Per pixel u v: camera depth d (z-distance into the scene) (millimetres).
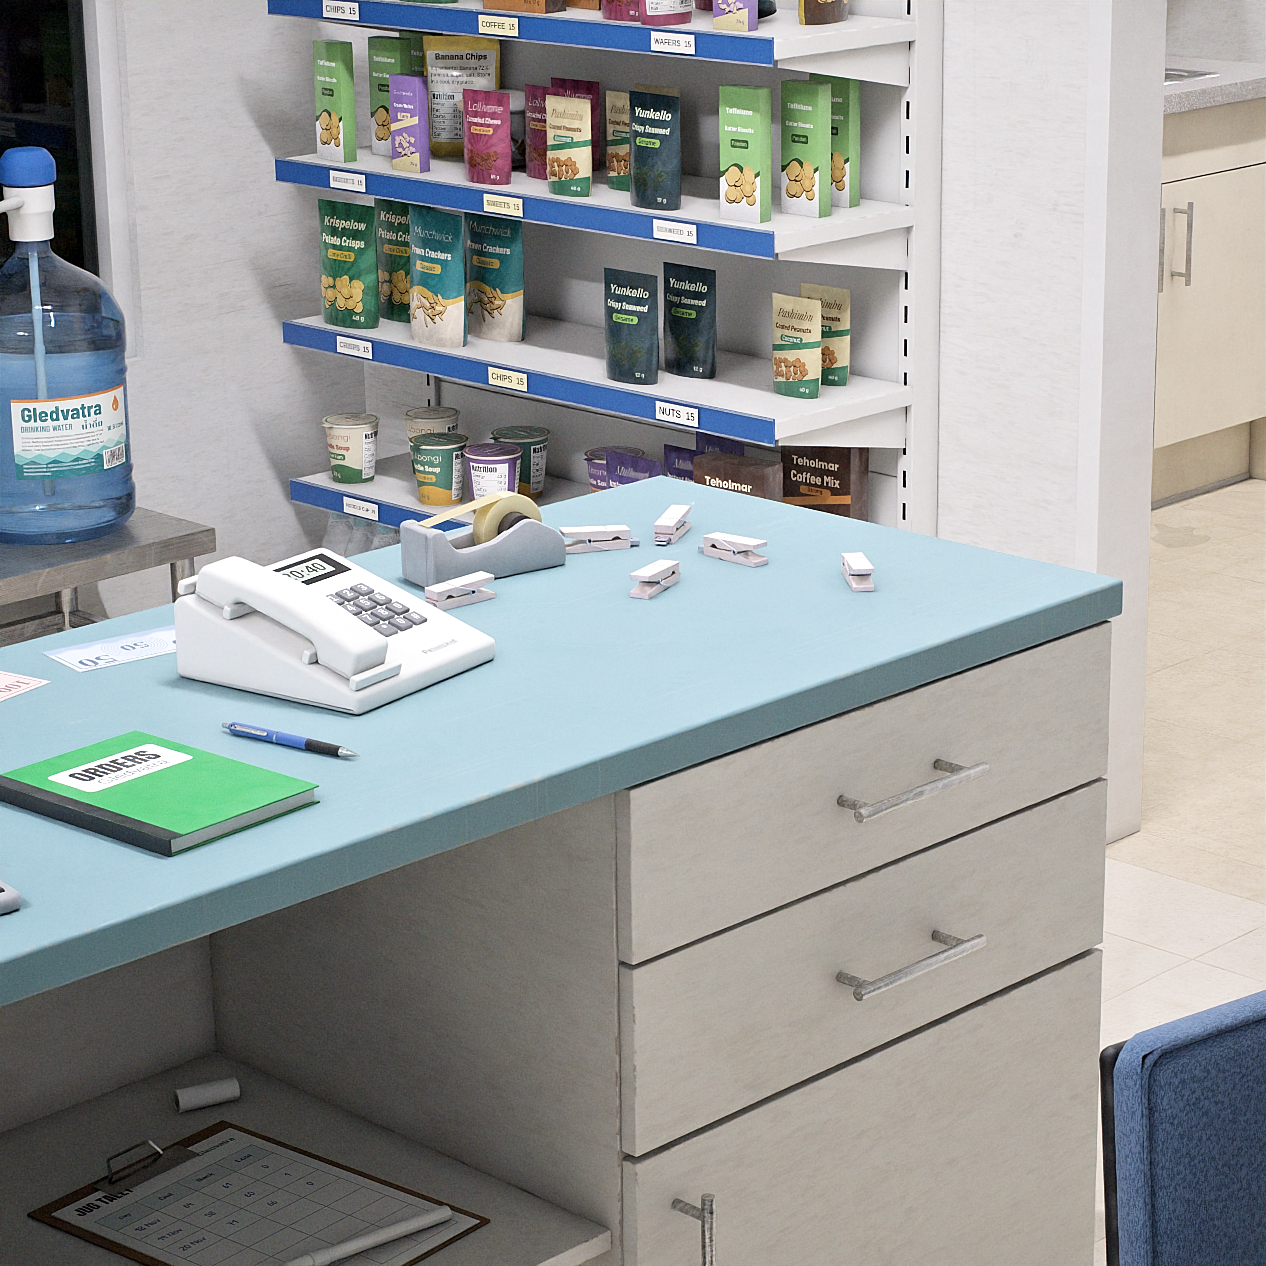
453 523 5164
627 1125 2675
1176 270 6560
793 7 4841
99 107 5337
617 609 2936
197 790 2444
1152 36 4573
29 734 2621
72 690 2731
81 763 2508
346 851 2374
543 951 2698
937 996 2929
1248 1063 2061
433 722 2635
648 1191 2695
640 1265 2706
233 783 2458
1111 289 4620
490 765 2531
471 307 5217
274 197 5597
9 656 2827
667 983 2661
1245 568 6325
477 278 5194
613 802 2598
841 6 4664
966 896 2931
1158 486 6776
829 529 3191
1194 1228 2051
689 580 3024
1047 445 4748
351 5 5062
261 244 5597
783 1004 2774
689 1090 2707
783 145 4682
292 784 2454
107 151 5356
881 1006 2872
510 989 2740
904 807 2840
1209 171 6575
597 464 5111
